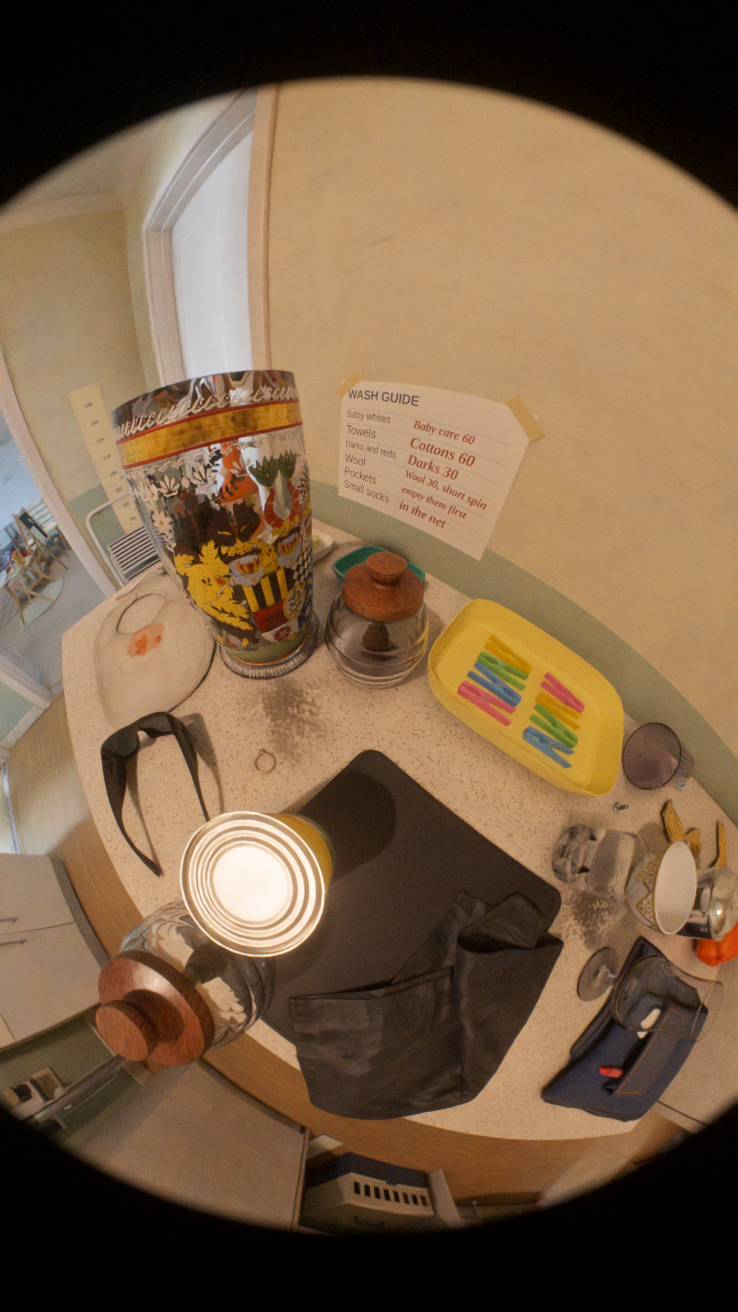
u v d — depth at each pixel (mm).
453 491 293
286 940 71
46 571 1913
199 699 245
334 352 225
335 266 107
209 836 97
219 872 87
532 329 98
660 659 205
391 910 146
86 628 288
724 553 95
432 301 119
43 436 348
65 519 667
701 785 189
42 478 455
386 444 303
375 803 200
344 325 184
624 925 103
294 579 193
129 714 217
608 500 171
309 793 203
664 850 109
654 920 70
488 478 251
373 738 238
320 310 173
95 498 755
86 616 304
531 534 261
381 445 309
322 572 381
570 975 85
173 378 492
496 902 145
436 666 288
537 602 310
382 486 360
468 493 282
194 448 85
